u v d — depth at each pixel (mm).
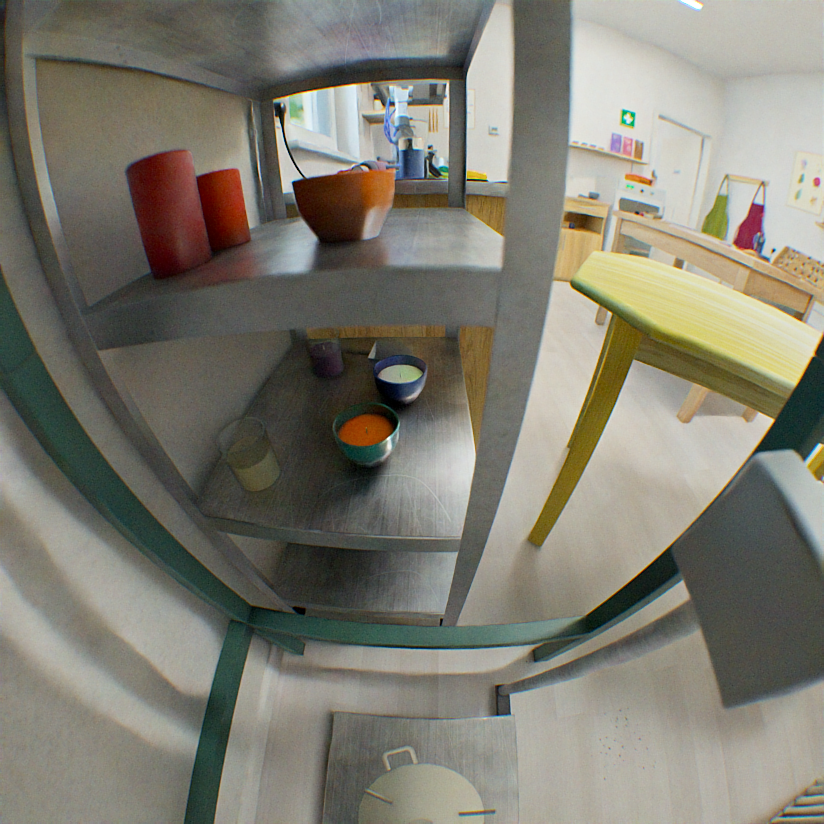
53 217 153
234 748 370
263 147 514
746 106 1320
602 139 2294
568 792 354
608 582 765
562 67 98
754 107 1231
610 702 506
